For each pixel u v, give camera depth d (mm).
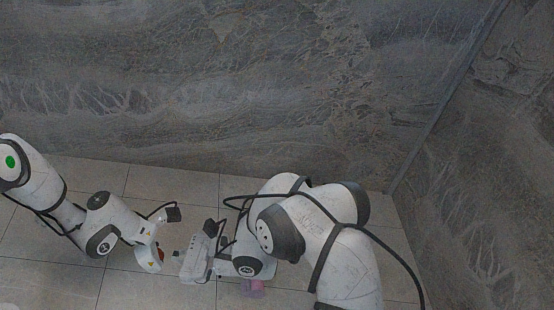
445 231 1433
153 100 1611
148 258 1235
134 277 1453
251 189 1789
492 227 1222
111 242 1155
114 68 1531
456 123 1439
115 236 1154
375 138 1649
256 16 1363
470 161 1348
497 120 1250
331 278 730
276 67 1478
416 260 1584
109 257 1501
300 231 751
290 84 1519
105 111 1663
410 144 1656
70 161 1821
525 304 1080
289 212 760
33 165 918
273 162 1773
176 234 1594
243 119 1637
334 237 717
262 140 1699
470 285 1285
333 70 1469
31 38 1477
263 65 1477
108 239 1143
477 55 1371
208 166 1816
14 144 850
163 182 1777
